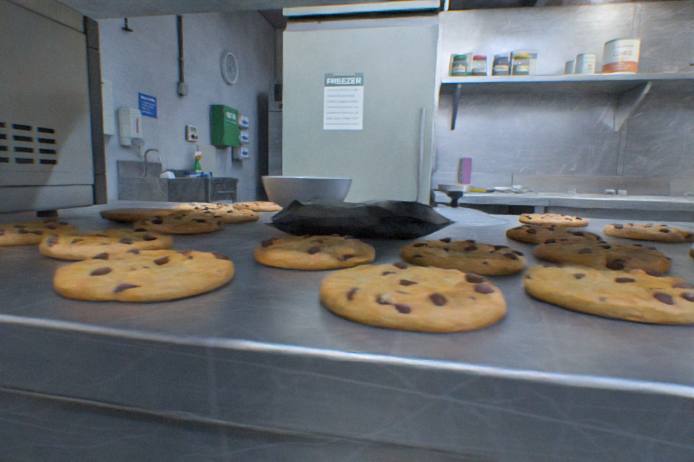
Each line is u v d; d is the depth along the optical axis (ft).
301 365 0.525
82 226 1.621
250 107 15.859
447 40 8.265
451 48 8.271
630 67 7.014
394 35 6.100
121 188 9.028
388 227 1.430
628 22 7.622
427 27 5.998
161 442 0.600
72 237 1.102
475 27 8.135
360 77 6.271
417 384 0.499
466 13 8.132
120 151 9.065
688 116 7.636
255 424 0.552
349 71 6.295
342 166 6.511
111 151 8.798
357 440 0.527
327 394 0.523
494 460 0.498
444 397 0.494
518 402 0.478
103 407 0.611
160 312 0.645
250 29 15.492
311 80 6.426
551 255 1.114
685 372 0.479
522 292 0.817
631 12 7.592
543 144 8.179
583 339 0.577
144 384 0.576
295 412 0.536
